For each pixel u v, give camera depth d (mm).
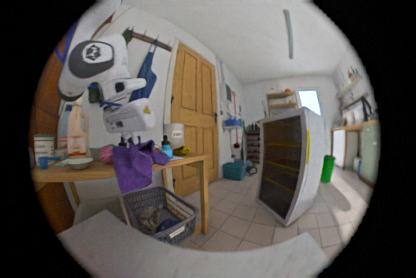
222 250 344
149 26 509
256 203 800
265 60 1494
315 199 475
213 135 1462
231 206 824
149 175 225
